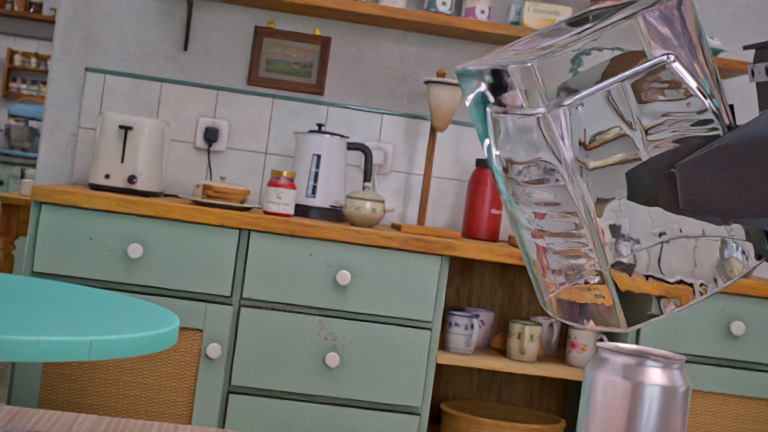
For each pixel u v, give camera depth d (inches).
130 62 117.81
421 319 102.01
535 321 114.04
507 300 121.83
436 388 121.30
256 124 118.86
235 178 118.79
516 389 122.17
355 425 101.64
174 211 99.12
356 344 101.47
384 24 117.80
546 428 108.14
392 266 101.62
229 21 118.71
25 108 268.53
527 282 122.00
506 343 110.52
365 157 112.99
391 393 101.90
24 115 268.61
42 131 117.15
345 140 112.18
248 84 118.45
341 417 101.50
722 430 105.27
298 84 119.01
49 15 279.38
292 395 101.73
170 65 118.22
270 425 100.89
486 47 121.49
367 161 112.89
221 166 118.61
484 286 121.54
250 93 118.63
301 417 101.14
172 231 99.61
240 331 100.42
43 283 90.54
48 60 280.34
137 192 105.10
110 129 104.88
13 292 82.58
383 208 103.31
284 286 100.71
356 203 102.36
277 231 100.07
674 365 26.66
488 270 121.54
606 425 26.50
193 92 118.14
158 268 99.57
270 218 99.97
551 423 114.34
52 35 283.63
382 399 101.83
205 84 118.16
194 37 118.40
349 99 120.16
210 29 118.54
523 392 122.25
